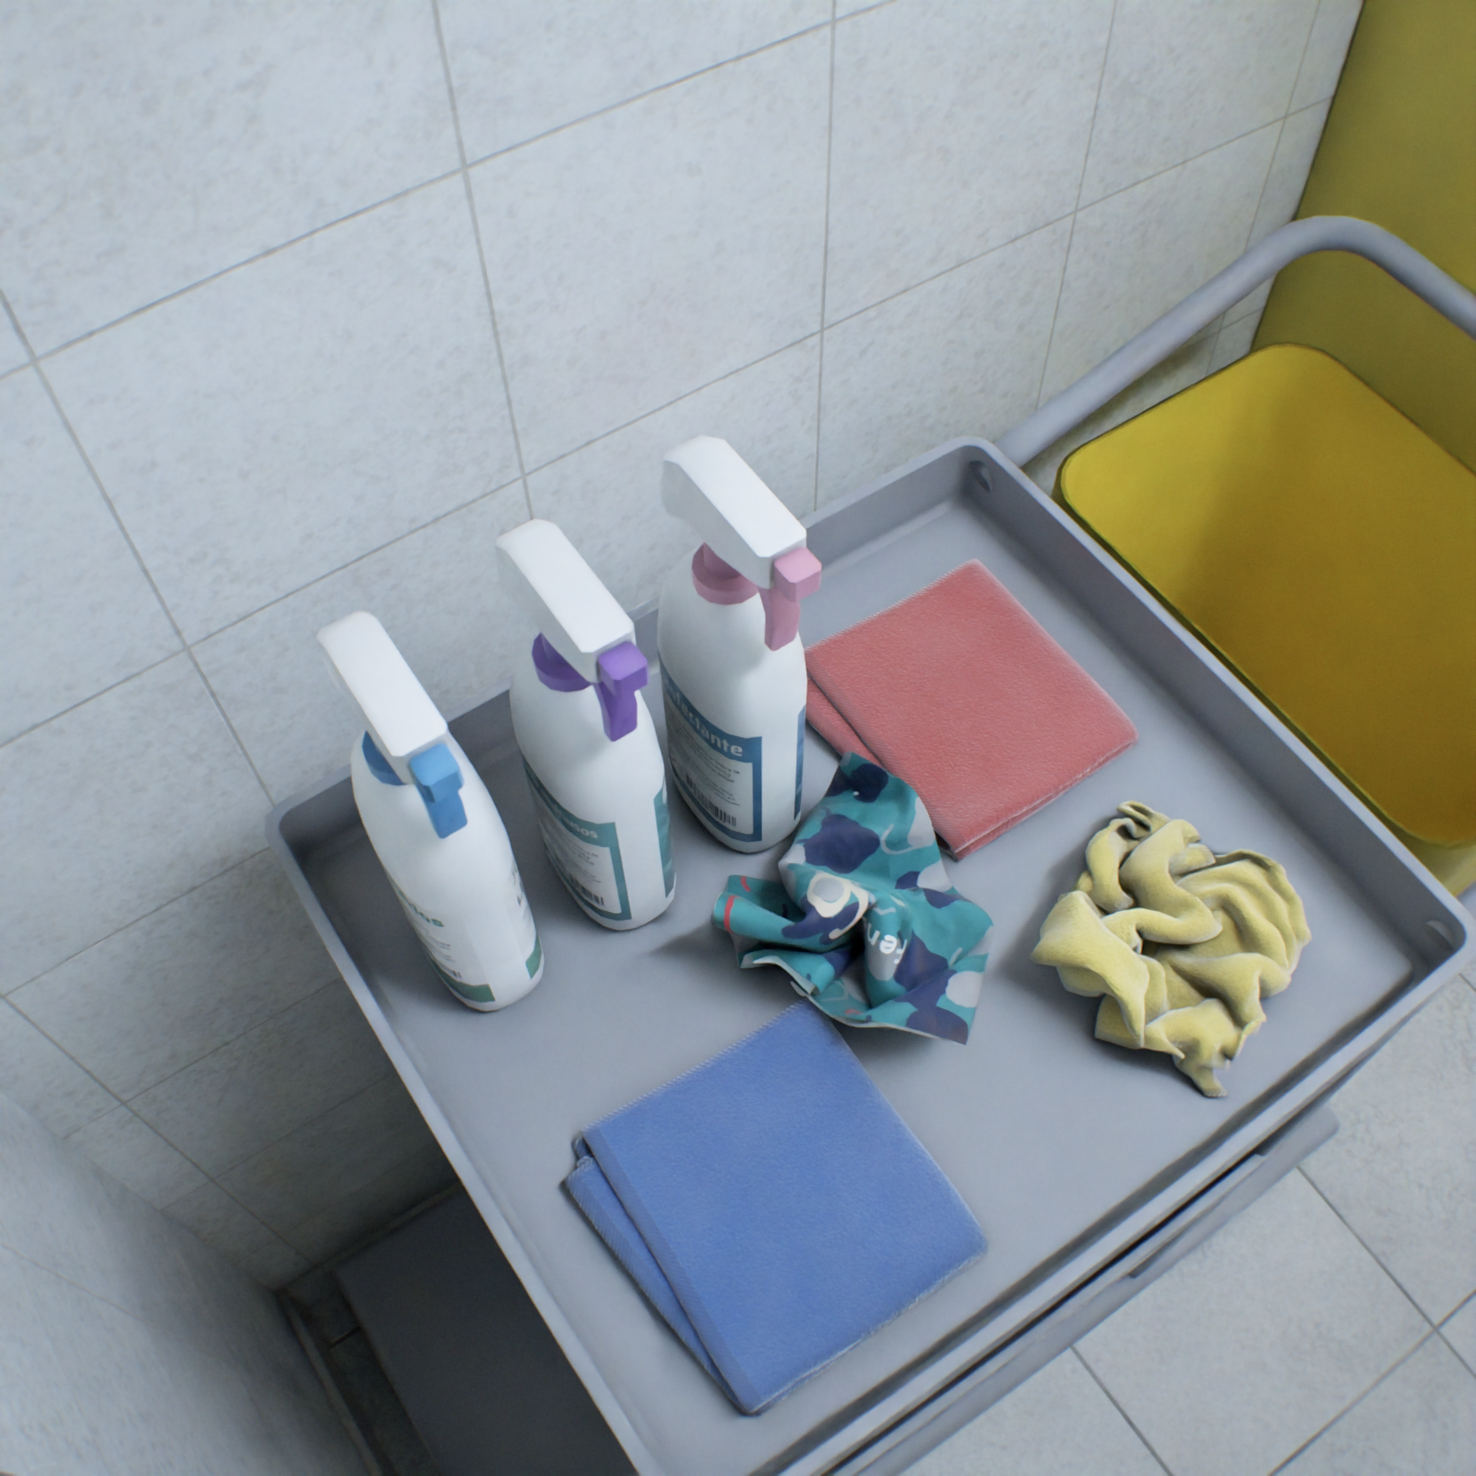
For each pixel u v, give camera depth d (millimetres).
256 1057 1081
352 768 653
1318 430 1022
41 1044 907
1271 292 1125
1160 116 879
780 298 805
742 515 614
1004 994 781
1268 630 1185
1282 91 934
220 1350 1089
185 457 648
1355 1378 1434
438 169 615
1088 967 730
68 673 699
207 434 646
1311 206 1043
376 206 611
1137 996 730
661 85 650
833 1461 629
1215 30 846
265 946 979
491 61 590
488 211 647
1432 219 954
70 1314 797
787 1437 664
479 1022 780
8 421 579
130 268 563
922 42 721
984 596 907
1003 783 836
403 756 557
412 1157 1397
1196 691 852
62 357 573
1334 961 785
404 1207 1483
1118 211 929
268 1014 1046
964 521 959
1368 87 942
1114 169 893
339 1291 1517
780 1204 712
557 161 648
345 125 573
